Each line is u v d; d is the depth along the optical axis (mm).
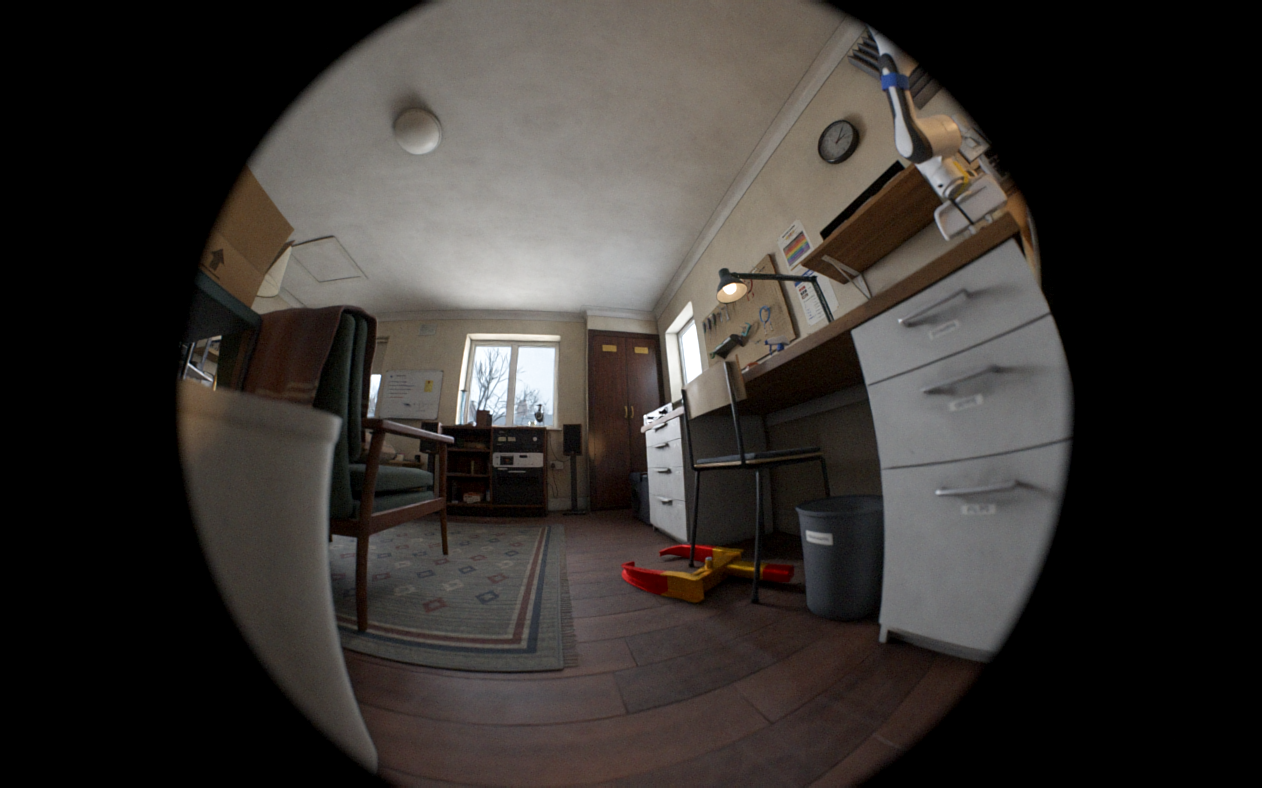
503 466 2349
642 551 1288
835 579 472
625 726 269
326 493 190
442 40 480
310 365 411
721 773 157
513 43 619
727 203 1746
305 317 419
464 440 2685
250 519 97
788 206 1221
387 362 2661
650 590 815
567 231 2039
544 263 2401
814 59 596
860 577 437
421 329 2855
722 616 602
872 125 579
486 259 2230
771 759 159
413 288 2406
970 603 168
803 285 1216
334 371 471
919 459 325
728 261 1880
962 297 234
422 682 294
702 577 732
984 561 171
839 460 1031
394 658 328
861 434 928
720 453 1378
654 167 1488
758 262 1552
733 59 729
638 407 3087
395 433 714
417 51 481
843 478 1000
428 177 1288
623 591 827
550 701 321
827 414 1113
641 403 3107
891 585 327
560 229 2010
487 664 396
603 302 3137
